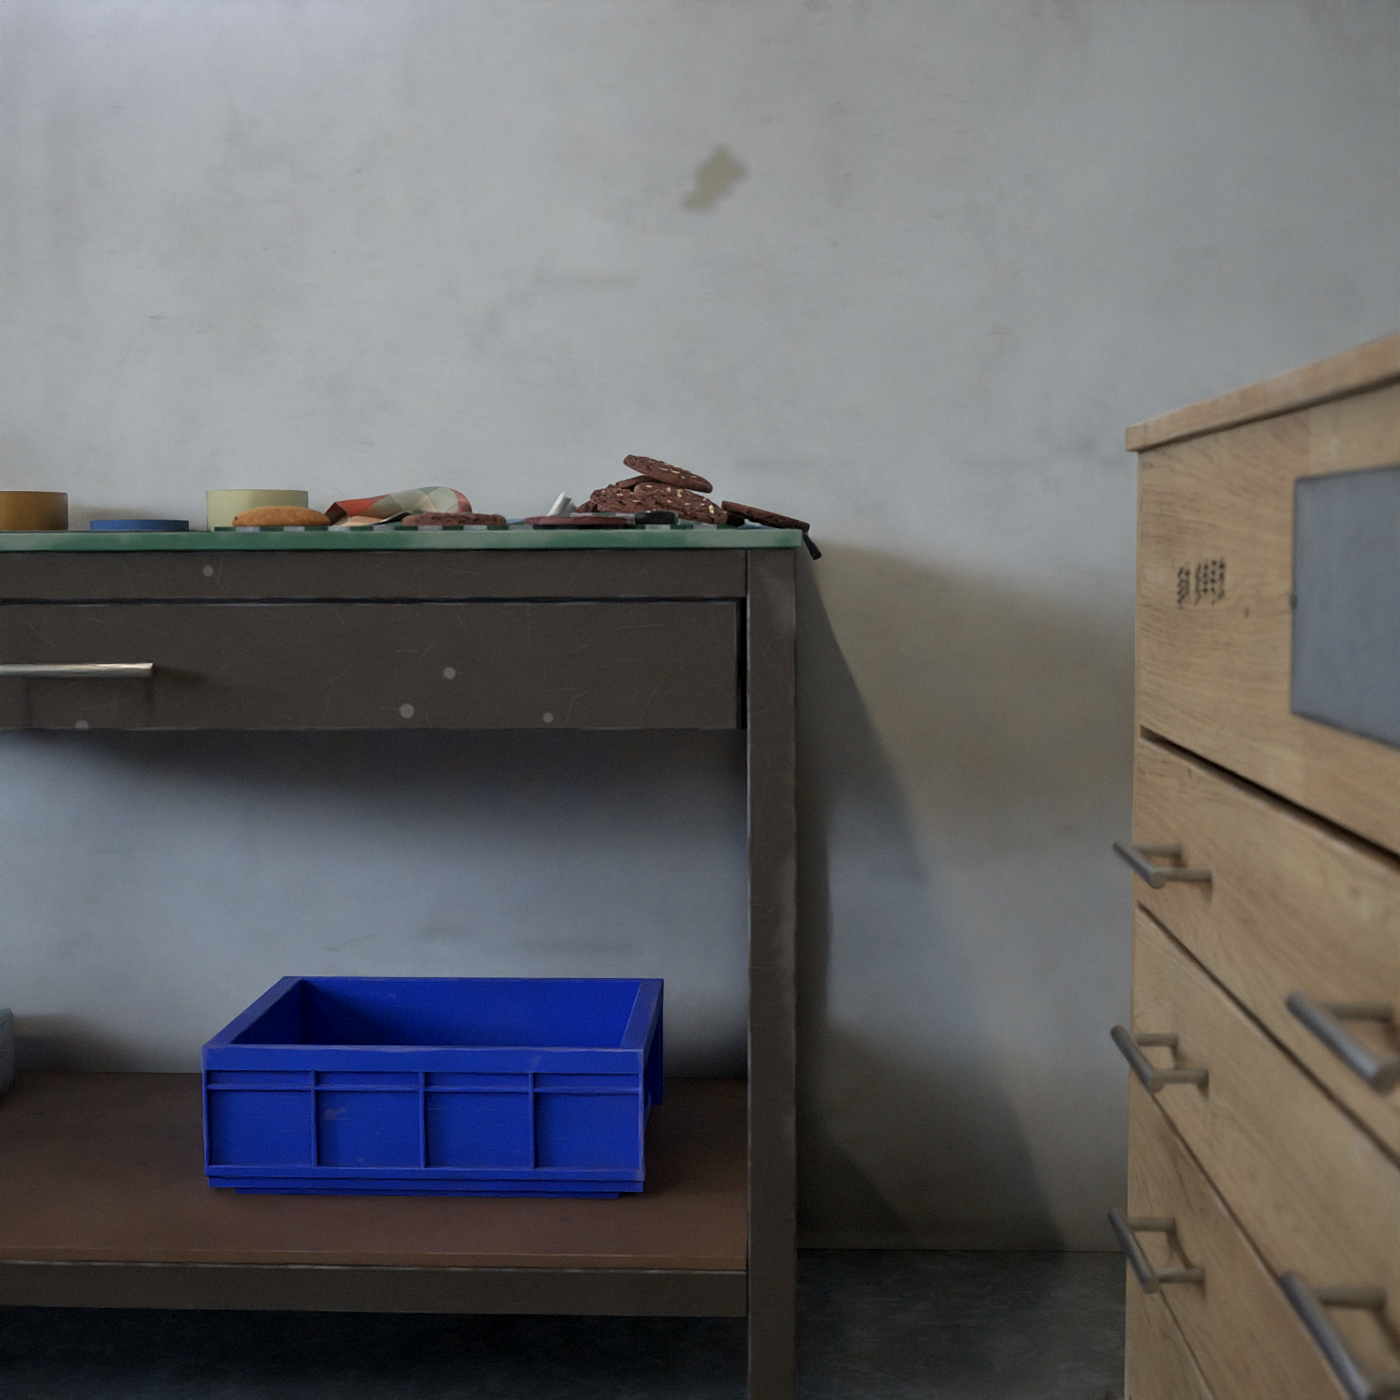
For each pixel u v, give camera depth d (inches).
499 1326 79.87
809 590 86.56
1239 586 48.58
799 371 85.88
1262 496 46.22
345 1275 65.91
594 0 85.10
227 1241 66.91
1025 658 86.37
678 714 64.22
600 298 86.02
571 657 64.23
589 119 85.48
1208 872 51.40
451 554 64.00
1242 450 48.23
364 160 86.01
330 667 64.59
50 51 86.25
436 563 64.04
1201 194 84.60
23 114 86.50
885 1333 79.00
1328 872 40.34
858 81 84.87
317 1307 66.04
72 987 89.28
